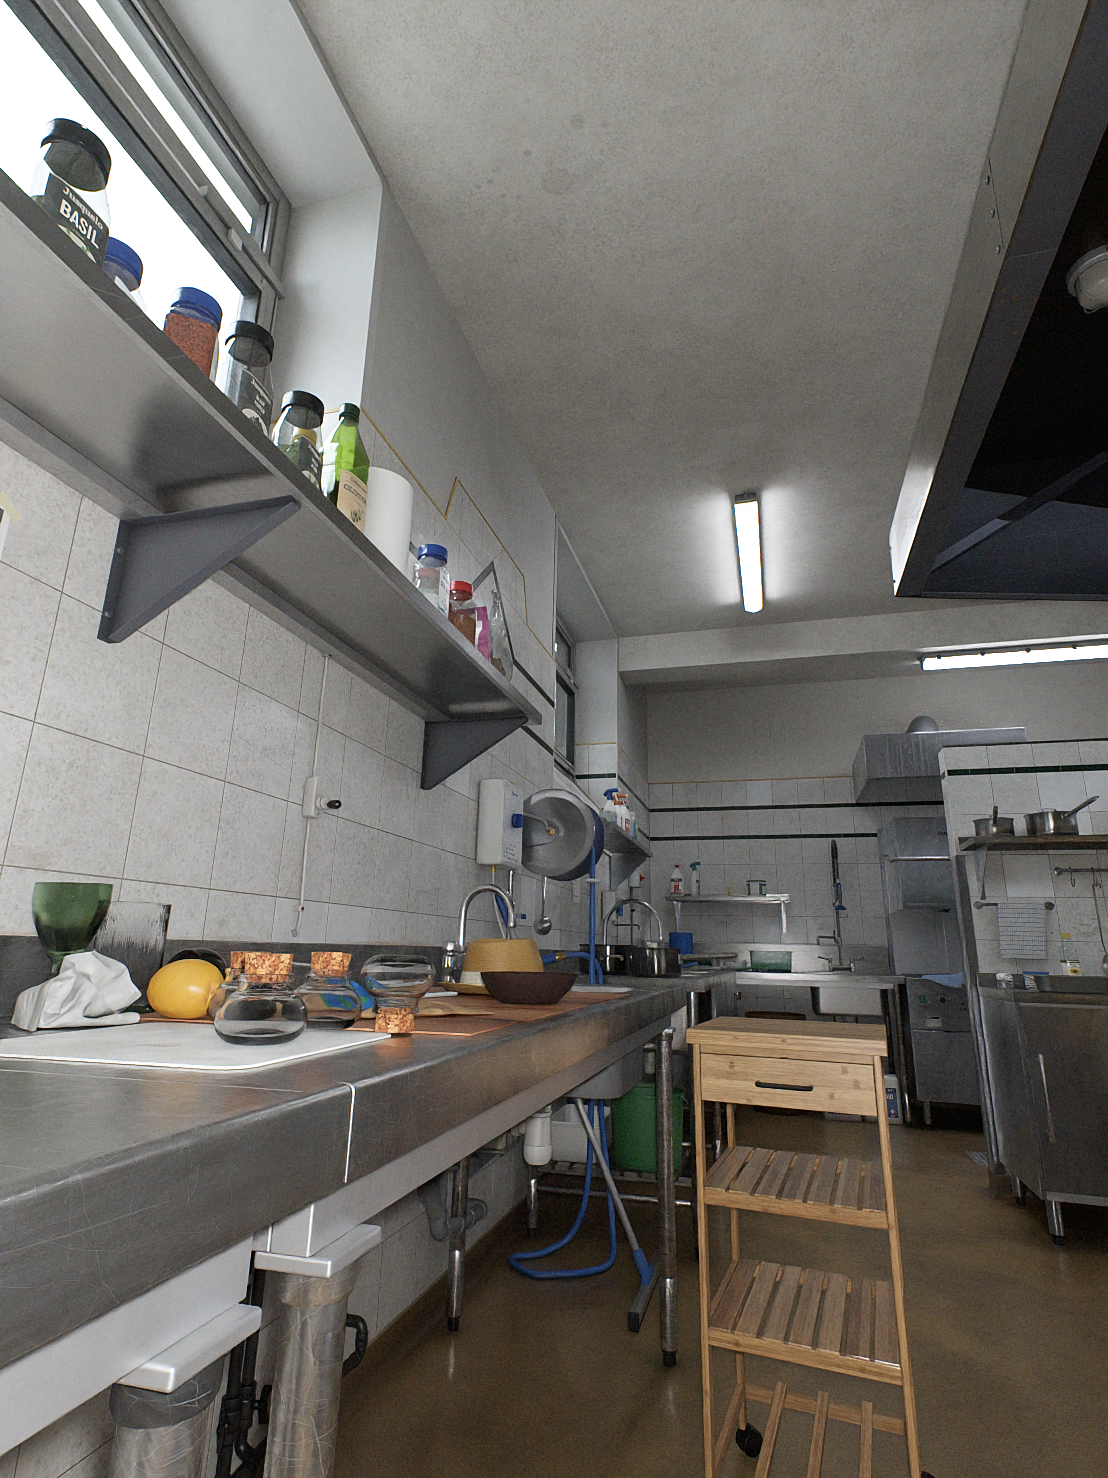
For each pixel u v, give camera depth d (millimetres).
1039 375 2054
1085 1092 2922
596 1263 2569
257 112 2074
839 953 5679
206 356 1039
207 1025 894
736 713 6478
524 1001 1339
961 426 1633
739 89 2031
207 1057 641
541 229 2429
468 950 1649
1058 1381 1926
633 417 3266
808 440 3390
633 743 5929
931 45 1929
